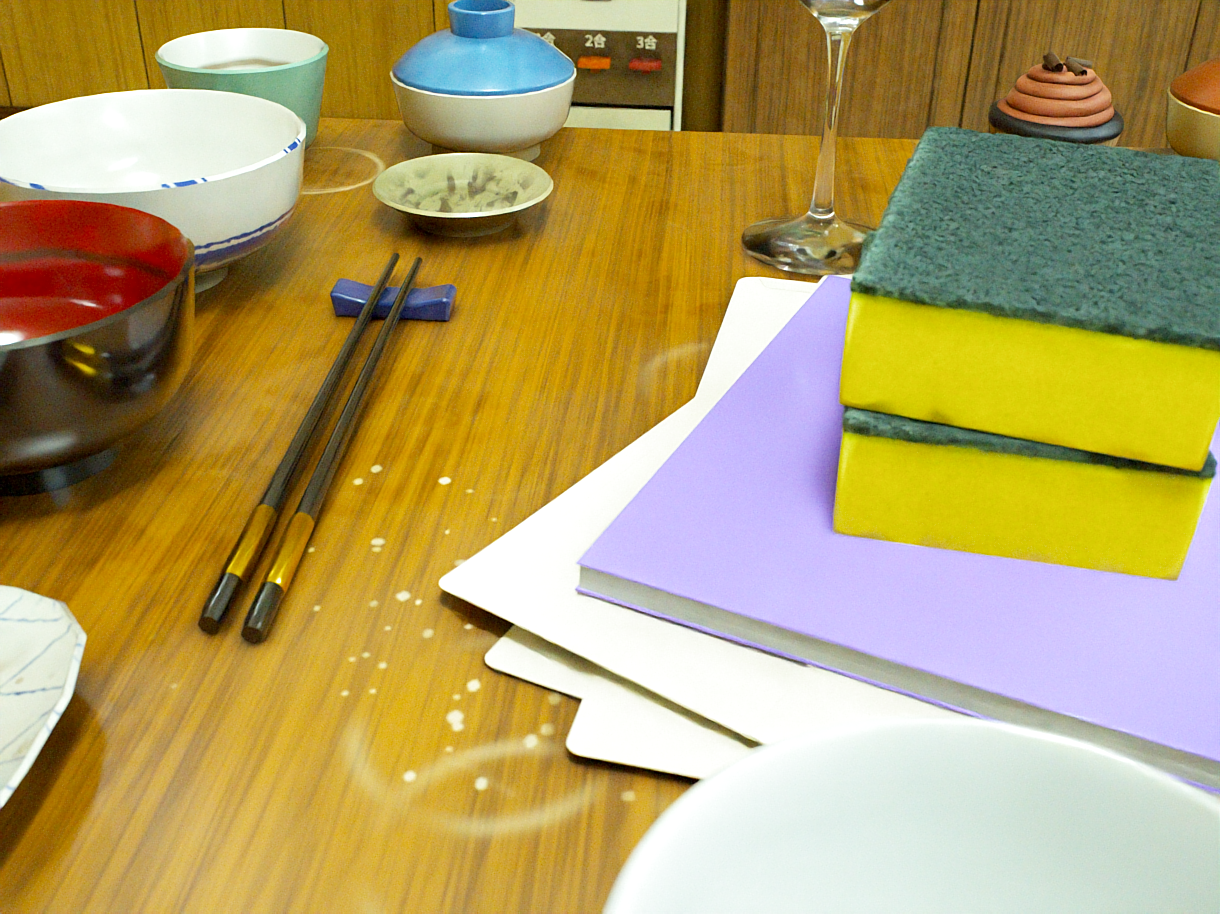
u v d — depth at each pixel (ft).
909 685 1.109
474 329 1.748
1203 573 1.220
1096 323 1.100
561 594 1.219
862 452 1.203
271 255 1.948
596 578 1.206
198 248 1.689
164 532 1.342
